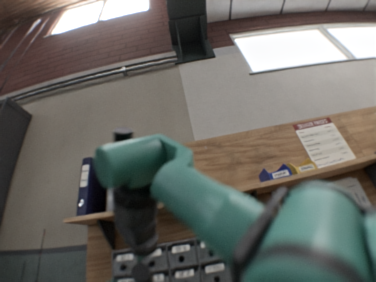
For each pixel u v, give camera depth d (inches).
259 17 68.36
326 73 49.44
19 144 44.83
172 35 57.99
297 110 43.52
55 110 51.33
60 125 47.98
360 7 68.36
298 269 3.30
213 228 6.34
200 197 7.20
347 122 39.68
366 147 36.06
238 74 51.69
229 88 49.10
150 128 44.51
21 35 87.71
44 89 54.01
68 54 67.38
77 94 53.88
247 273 4.27
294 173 29.49
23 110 47.91
